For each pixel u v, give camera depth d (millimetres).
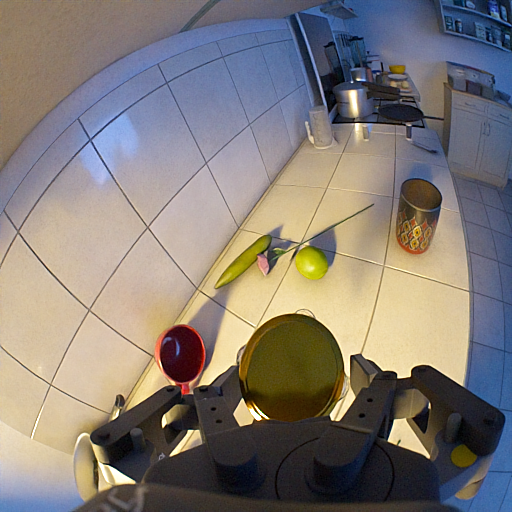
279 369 103
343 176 536
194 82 369
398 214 303
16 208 146
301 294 372
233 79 450
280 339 111
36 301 193
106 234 301
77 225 252
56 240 221
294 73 662
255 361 107
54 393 207
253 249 448
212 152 459
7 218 133
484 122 682
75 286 260
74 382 252
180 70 334
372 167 508
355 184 494
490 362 434
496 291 588
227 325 397
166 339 374
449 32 491
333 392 90
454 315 201
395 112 677
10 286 145
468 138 929
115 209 308
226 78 432
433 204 264
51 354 214
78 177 237
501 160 685
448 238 275
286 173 673
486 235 806
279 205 573
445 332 198
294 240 465
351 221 424
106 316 317
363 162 540
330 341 104
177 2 172
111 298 324
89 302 286
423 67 1034
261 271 423
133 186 328
